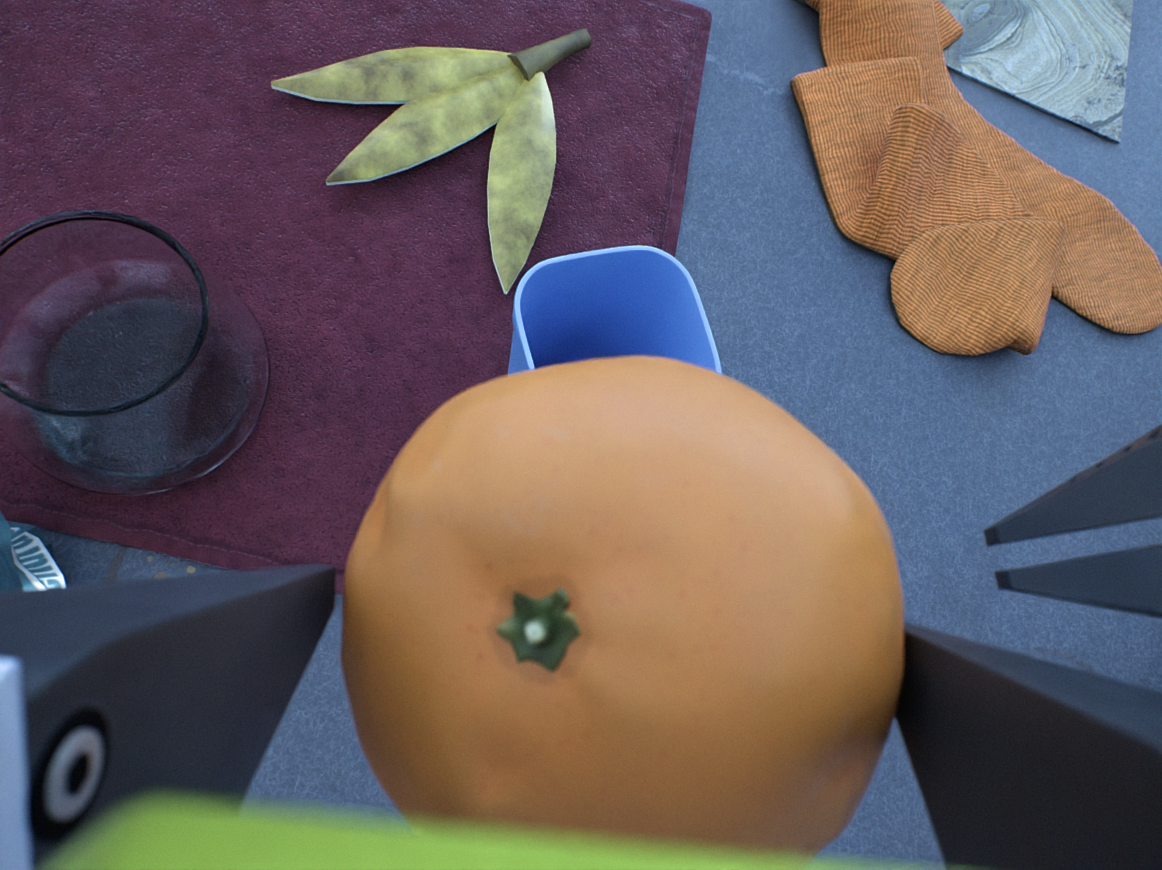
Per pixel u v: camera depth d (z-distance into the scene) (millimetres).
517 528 92
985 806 80
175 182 365
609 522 90
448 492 95
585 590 90
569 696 89
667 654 87
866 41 465
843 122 449
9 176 349
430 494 96
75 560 321
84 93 365
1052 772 70
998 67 495
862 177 448
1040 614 411
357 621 101
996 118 488
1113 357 462
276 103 384
